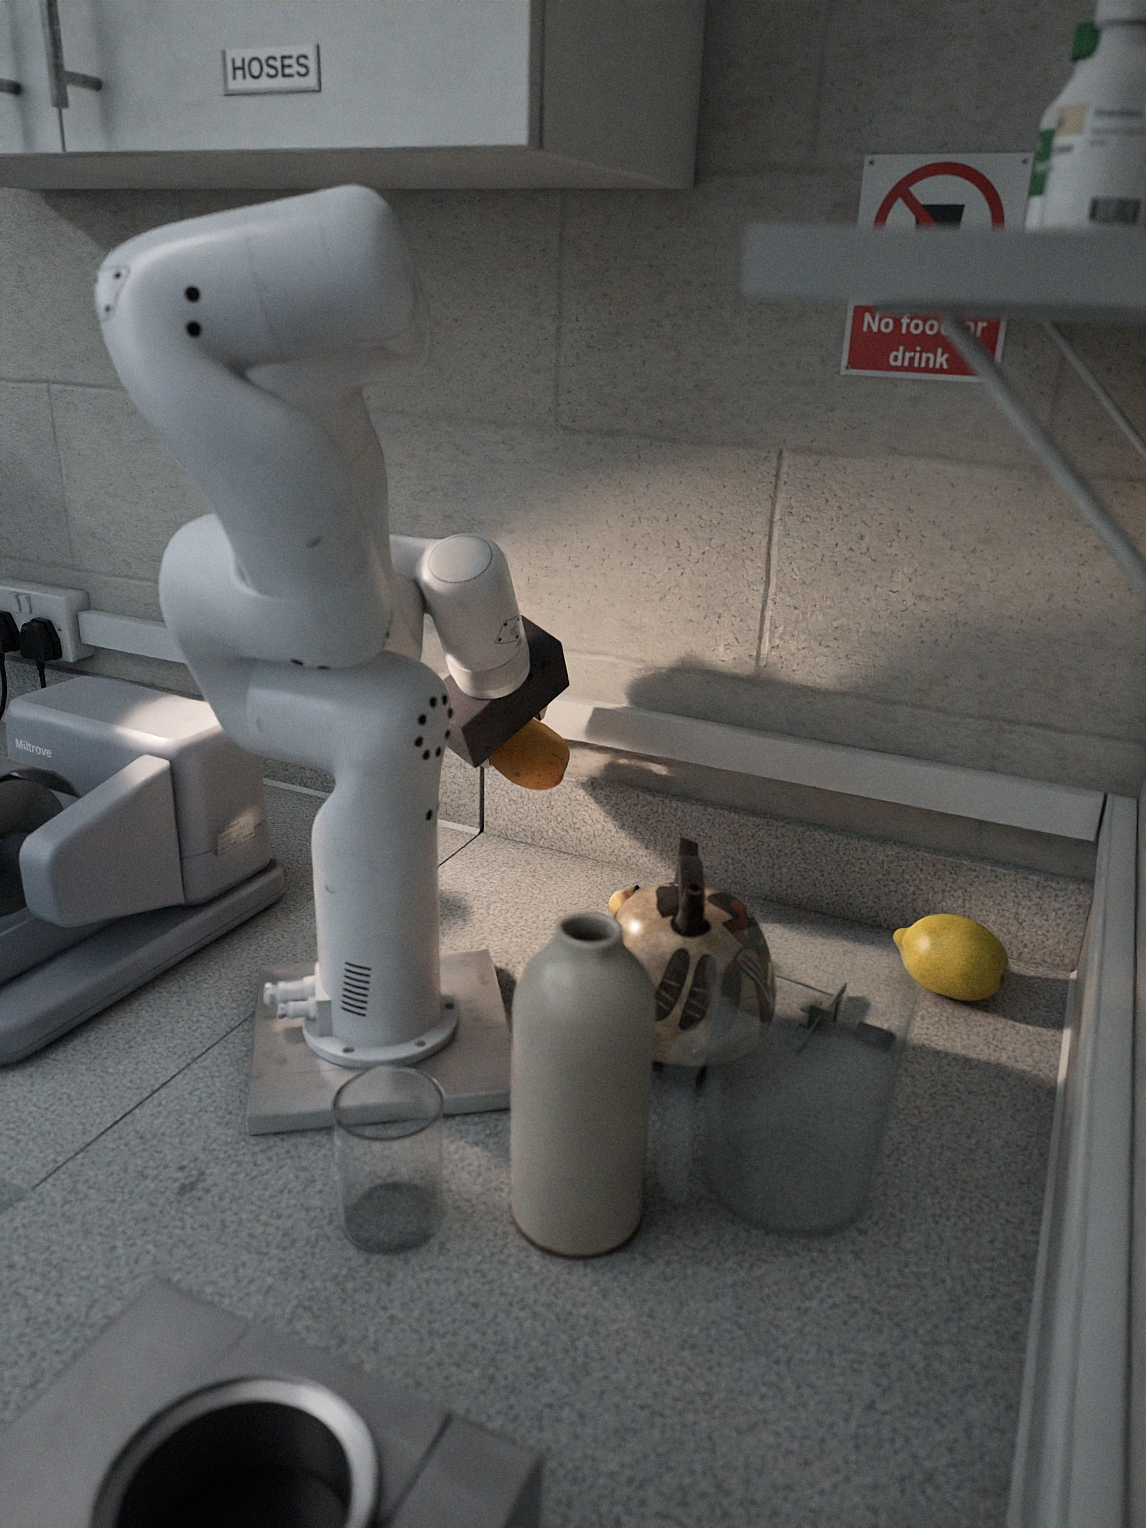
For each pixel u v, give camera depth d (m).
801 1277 0.741
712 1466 0.620
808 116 0.959
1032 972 1.086
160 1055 0.931
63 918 0.929
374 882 0.849
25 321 1.380
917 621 1.058
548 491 1.169
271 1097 0.859
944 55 0.905
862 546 1.056
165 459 1.361
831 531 1.063
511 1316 0.706
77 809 0.949
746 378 1.050
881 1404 0.658
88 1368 0.504
